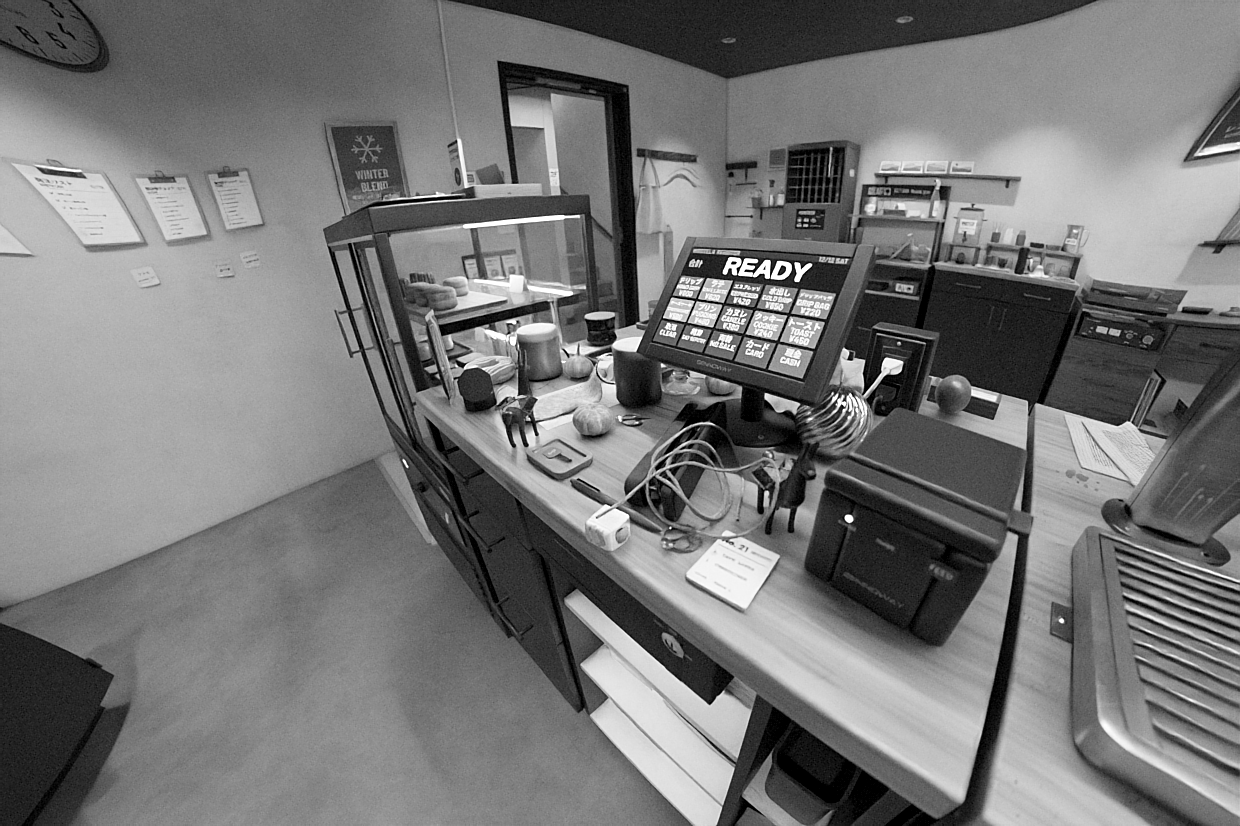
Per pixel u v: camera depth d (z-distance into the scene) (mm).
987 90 2093
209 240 1410
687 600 329
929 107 2366
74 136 1093
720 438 538
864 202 2778
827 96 2793
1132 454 451
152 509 1504
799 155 2971
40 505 1258
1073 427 532
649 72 2705
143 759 847
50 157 1079
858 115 2705
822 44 2419
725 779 619
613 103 2722
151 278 1306
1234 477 275
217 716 945
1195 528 300
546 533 509
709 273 521
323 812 774
